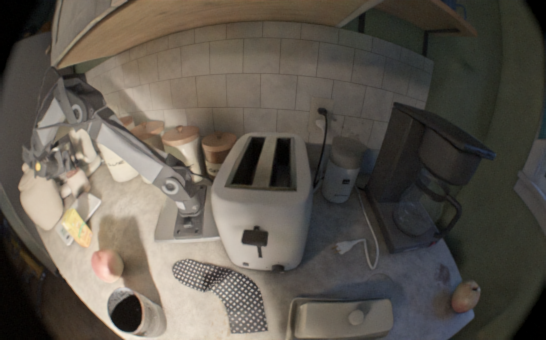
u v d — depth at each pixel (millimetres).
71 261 141
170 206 399
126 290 132
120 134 212
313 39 393
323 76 448
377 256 311
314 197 496
